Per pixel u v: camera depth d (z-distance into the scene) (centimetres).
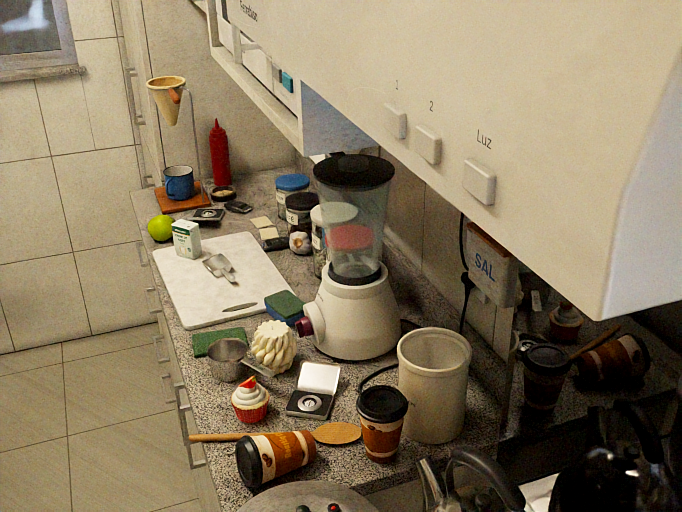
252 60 106.2
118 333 308.1
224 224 199.5
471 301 141.4
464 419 126.7
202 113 218.2
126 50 258.1
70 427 257.8
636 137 23.1
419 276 159.8
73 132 266.4
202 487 184.7
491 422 128.9
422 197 153.9
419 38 36.0
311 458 118.5
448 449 123.3
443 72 33.8
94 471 239.2
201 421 130.4
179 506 225.8
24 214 273.6
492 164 30.7
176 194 209.0
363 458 121.8
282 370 141.4
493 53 30.3
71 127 265.4
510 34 29.3
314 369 138.8
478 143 31.5
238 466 117.5
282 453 114.9
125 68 236.4
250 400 127.9
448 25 33.6
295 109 89.7
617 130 23.8
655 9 22.7
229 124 222.7
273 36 59.5
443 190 35.5
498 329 133.3
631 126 23.3
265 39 62.1
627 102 23.5
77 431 255.9
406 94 37.5
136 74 230.7
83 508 225.7
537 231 28.5
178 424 258.3
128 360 291.5
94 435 254.0
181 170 214.0
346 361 145.0
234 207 205.6
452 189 34.6
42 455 245.9
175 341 151.9
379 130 41.8
